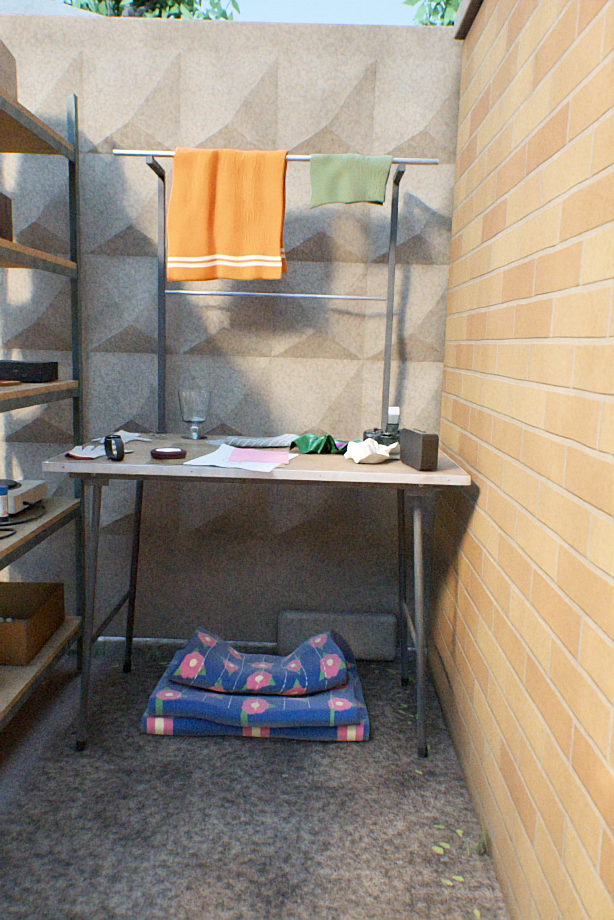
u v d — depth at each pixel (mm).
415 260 2412
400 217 2377
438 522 2414
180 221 2140
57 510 2192
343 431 2489
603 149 1094
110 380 2476
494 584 1650
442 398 2415
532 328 1421
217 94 2333
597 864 1032
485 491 1765
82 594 2390
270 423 2503
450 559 2184
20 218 2395
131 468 1798
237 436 2394
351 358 2465
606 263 1065
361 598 2588
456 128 2345
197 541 2567
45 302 2431
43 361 2242
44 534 2041
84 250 2428
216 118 2337
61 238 2409
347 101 2330
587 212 1149
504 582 1565
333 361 2468
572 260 1209
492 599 1664
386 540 2550
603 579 1037
